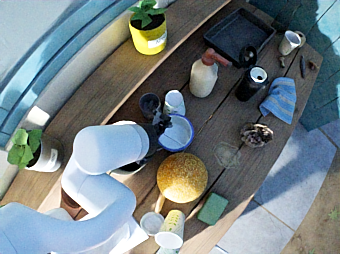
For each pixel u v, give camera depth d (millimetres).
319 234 1297
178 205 631
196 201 634
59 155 424
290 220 1341
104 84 489
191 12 547
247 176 651
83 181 285
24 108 373
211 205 598
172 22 536
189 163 533
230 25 790
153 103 679
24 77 329
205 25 793
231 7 827
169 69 739
